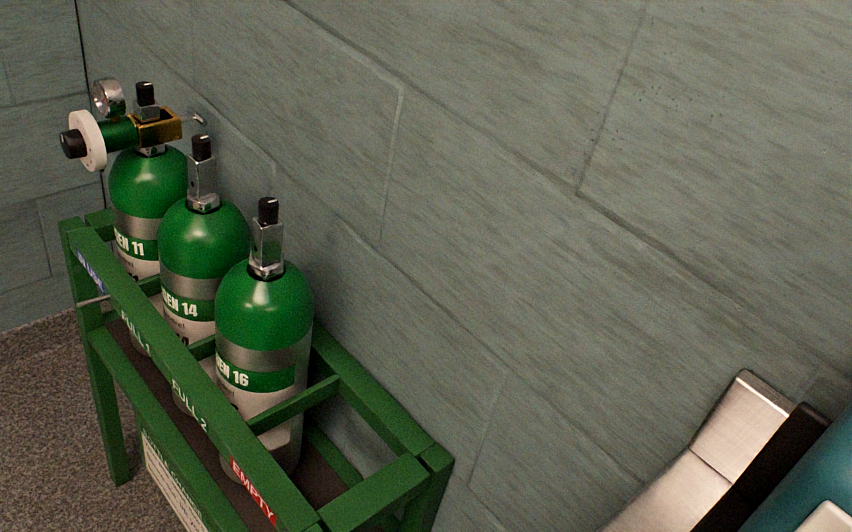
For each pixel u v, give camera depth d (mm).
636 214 504
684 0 427
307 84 763
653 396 549
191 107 921
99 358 1151
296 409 829
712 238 466
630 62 467
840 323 423
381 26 640
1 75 1199
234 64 868
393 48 638
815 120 395
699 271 482
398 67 642
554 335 609
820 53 382
